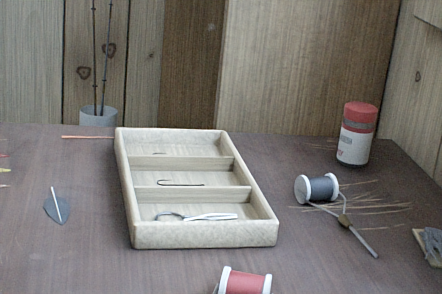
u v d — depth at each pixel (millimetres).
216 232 525
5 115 1573
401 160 755
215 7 1513
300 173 688
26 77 1550
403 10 809
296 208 613
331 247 555
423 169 747
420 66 762
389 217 619
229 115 823
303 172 691
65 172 625
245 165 634
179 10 1500
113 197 590
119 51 1569
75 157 658
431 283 522
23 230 522
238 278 455
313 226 585
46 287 458
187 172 642
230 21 780
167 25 1508
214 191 585
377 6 807
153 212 561
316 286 499
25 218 539
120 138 656
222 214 563
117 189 605
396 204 647
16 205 557
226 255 524
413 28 782
